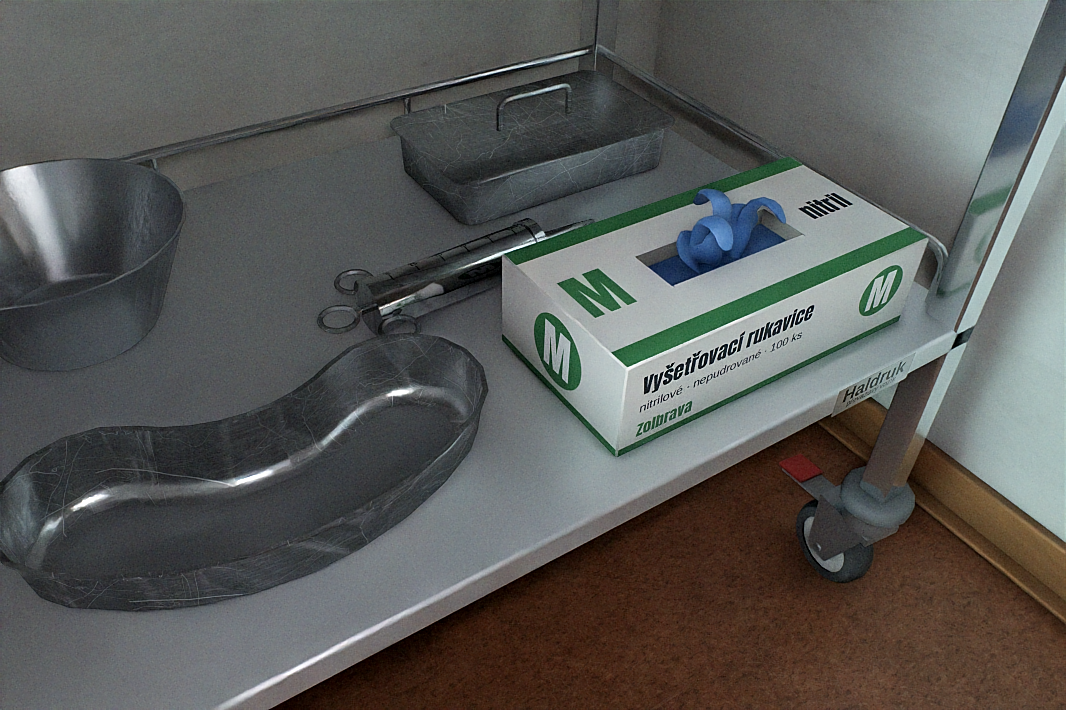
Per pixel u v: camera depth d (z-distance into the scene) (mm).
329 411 496
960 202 754
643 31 984
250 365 547
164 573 385
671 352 468
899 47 752
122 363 545
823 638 759
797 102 865
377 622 416
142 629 410
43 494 441
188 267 622
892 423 666
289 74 790
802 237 551
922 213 789
